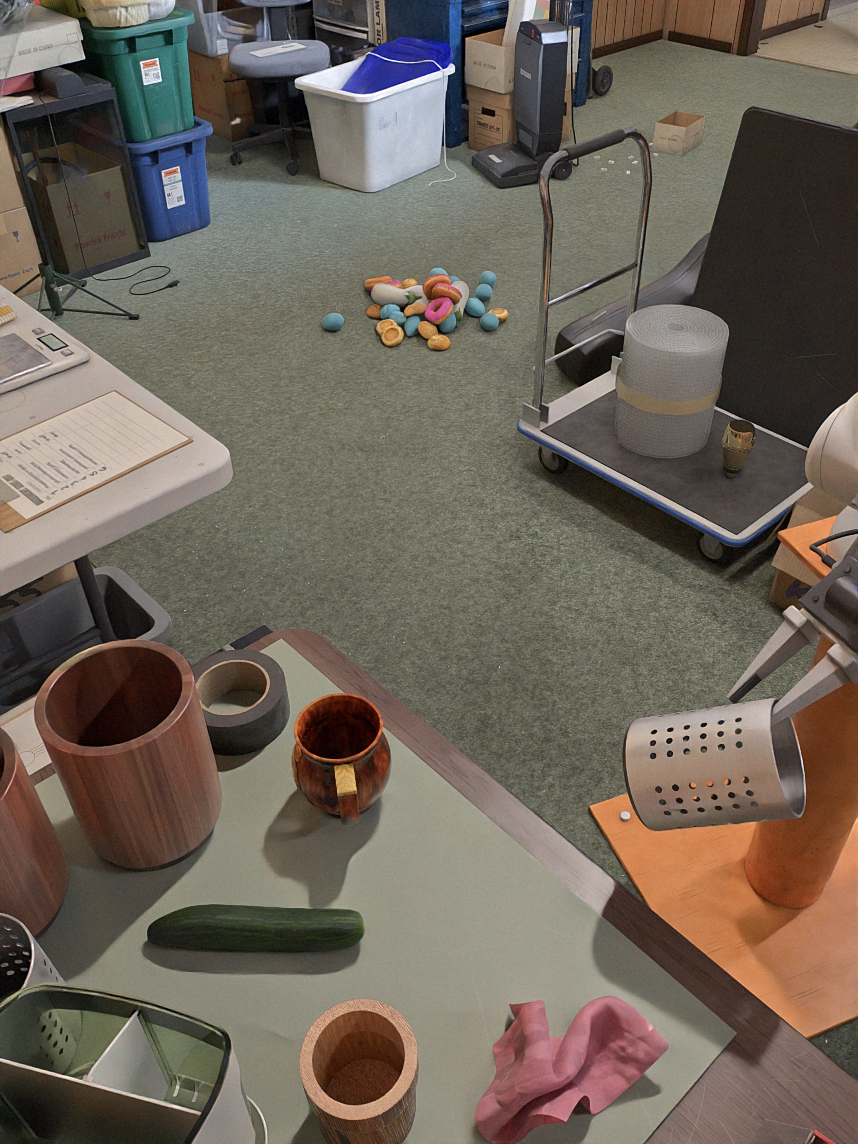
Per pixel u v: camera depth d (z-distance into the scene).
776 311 2.536
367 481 2.720
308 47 4.505
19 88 3.430
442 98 4.426
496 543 2.506
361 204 4.277
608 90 5.400
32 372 1.677
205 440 1.543
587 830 1.856
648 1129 0.778
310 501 2.656
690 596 2.341
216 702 1.126
